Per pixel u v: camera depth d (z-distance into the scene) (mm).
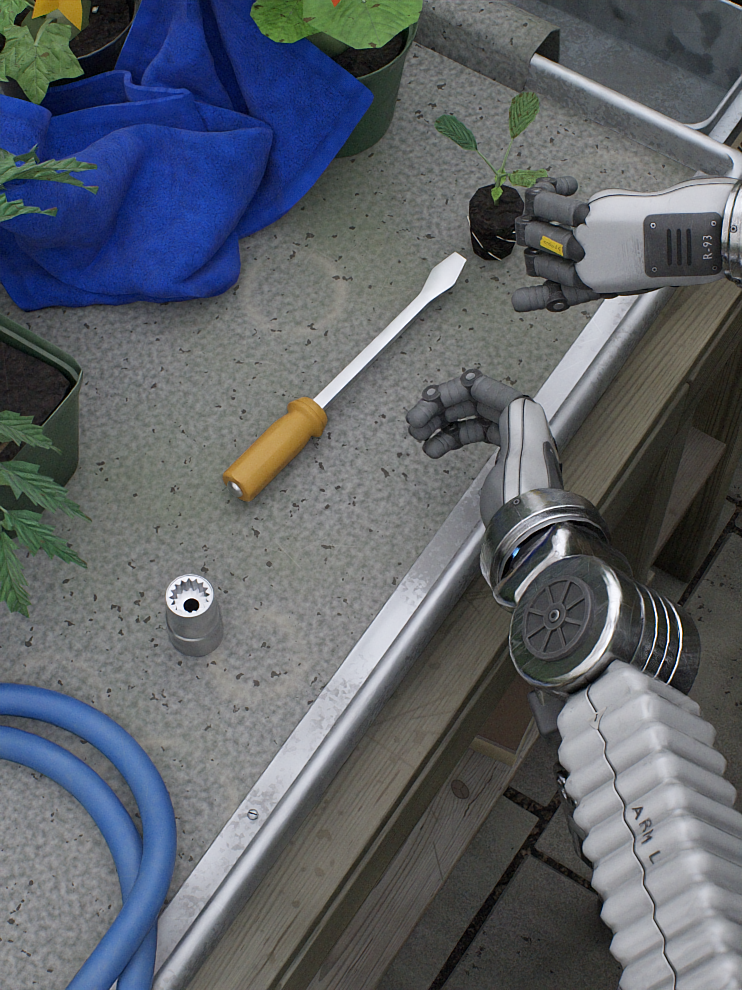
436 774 1045
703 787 804
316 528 1062
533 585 880
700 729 833
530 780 1840
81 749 996
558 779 1602
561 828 1816
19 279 1128
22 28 1095
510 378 1112
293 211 1172
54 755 976
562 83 1202
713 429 1698
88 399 1104
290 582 1045
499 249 1139
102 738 981
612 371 1100
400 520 1064
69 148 1131
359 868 992
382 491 1074
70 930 947
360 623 1032
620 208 969
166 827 945
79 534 1059
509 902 1778
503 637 1038
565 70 1201
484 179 1185
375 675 993
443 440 1036
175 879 961
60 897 956
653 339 1135
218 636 1017
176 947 923
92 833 973
